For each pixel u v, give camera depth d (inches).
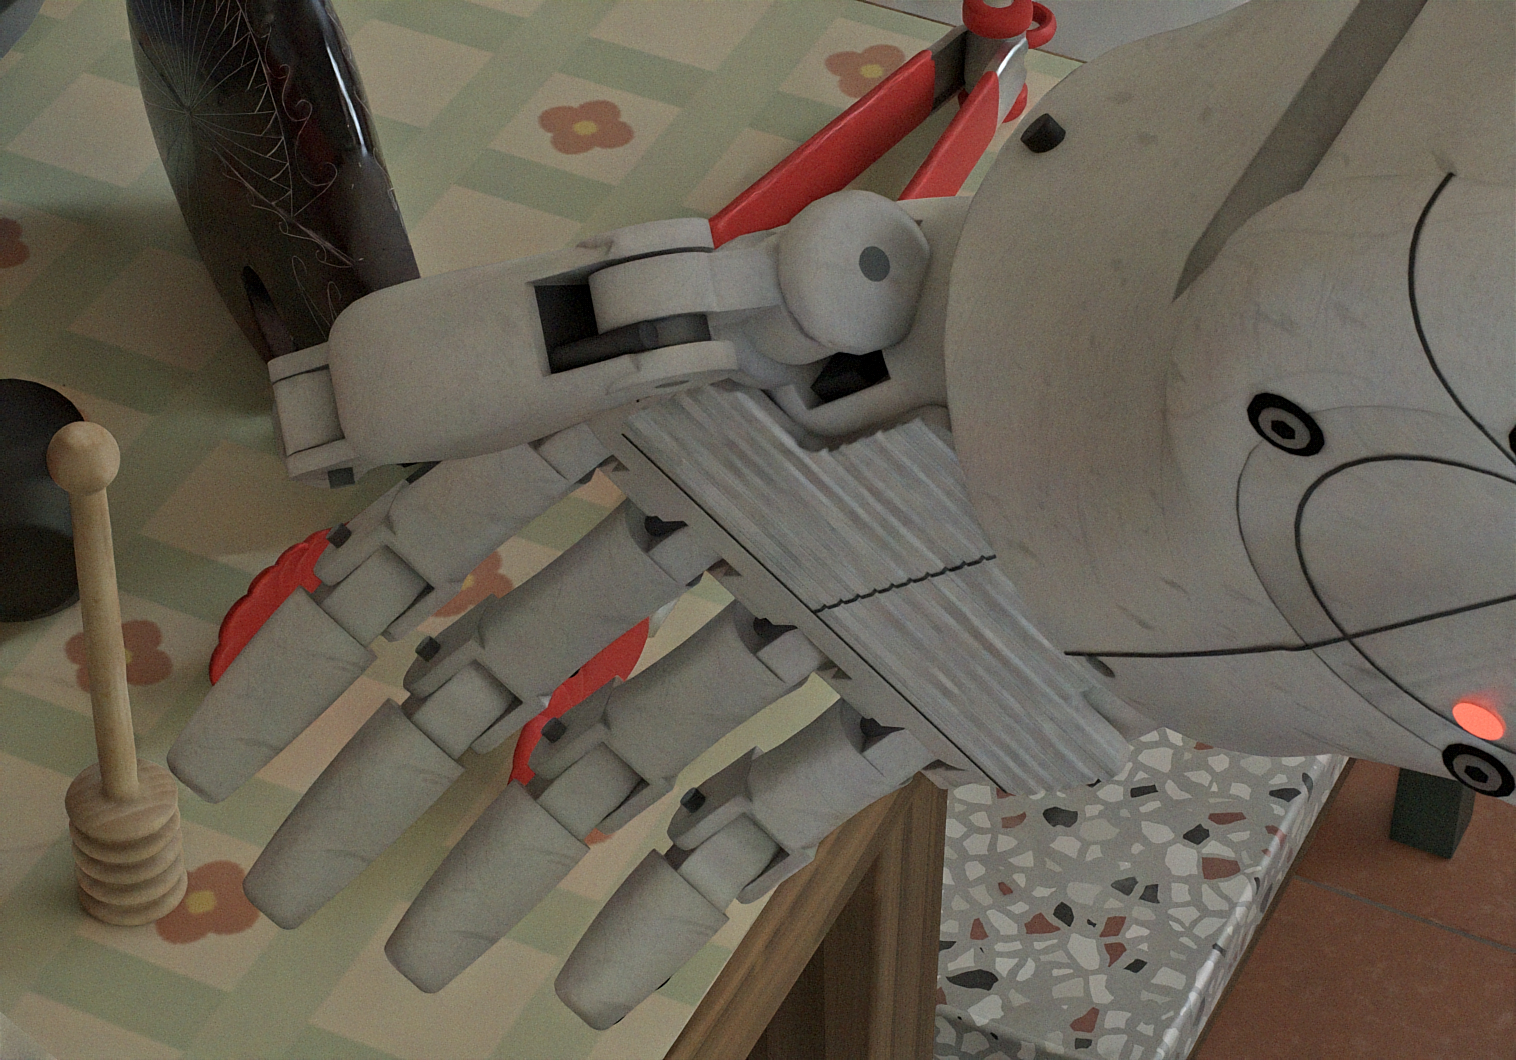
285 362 19.15
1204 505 14.82
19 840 30.79
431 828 30.90
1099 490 15.77
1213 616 15.47
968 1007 52.77
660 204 36.73
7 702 31.90
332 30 32.72
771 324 18.25
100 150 37.30
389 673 32.16
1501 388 13.30
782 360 18.48
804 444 18.78
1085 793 55.67
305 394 19.10
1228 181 15.42
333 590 21.63
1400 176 13.71
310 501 33.69
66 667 32.20
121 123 37.61
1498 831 75.01
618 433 20.06
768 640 21.34
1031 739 19.76
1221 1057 70.91
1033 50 38.54
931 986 44.19
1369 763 76.31
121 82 38.09
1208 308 14.25
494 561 33.15
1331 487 14.23
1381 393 13.63
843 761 21.59
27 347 35.17
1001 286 16.68
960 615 19.16
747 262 18.08
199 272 35.96
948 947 53.55
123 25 38.78
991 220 16.95
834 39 38.66
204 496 33.73
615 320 17.84
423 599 21.59
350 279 32.65
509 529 21.29
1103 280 15.96
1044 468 16.21
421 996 29.64
